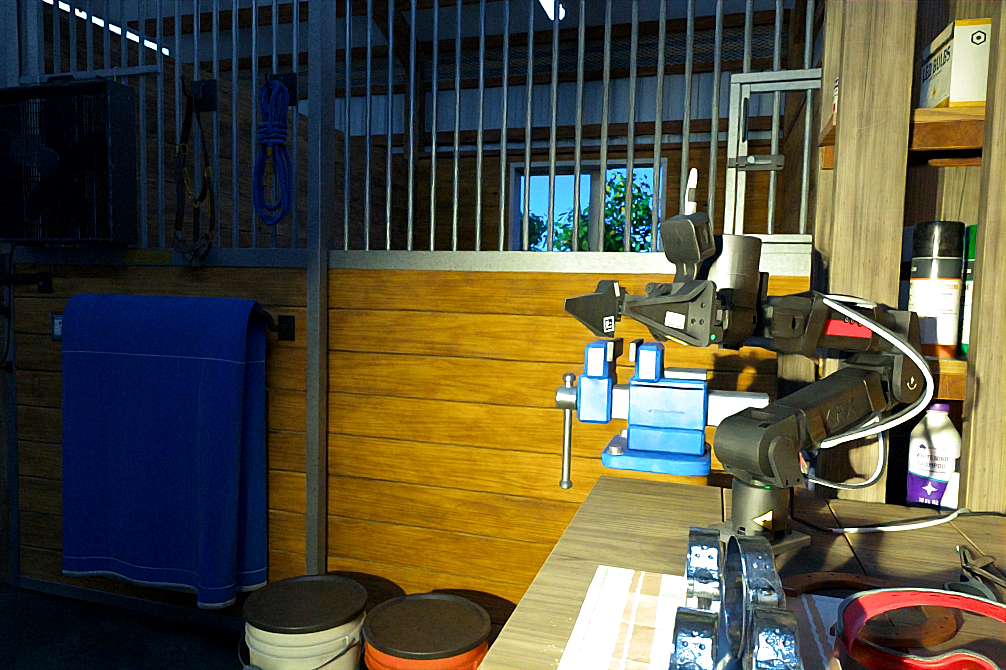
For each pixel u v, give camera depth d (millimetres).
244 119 3831
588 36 5588
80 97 2243
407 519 2190
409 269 2128
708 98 5476
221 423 2053
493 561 2110
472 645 1603
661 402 919
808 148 1792
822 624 603
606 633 580
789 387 1762
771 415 795
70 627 2374
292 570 2248
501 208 2047
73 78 2309
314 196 2136
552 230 2010
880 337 867
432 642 1616
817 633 588
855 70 983
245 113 3837
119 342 2191
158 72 2290
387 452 2196
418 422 2159
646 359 913
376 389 2194
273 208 2148
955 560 766
